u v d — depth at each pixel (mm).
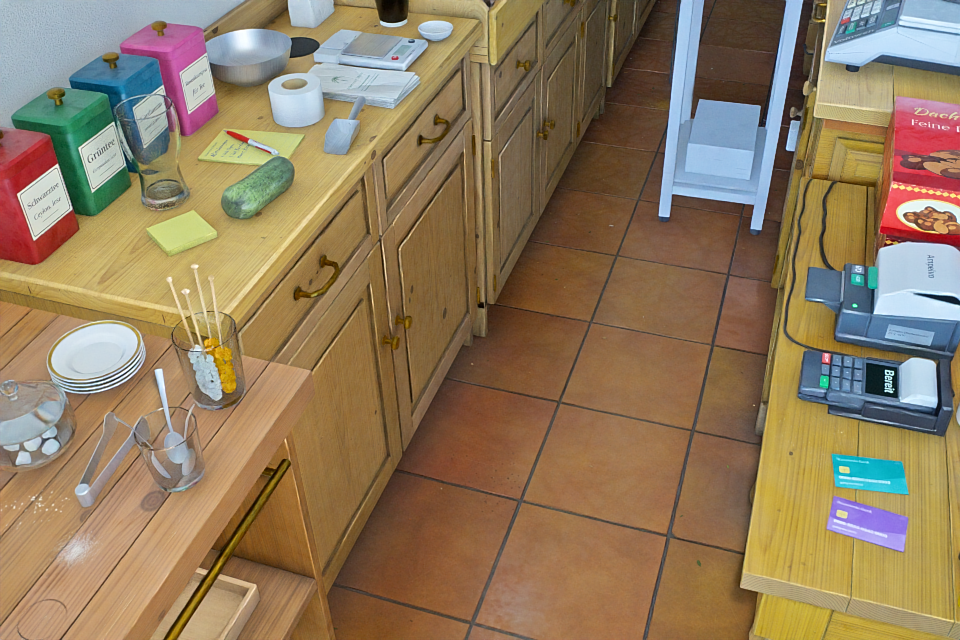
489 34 2058
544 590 1955
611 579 1972
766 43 4115
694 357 2512
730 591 1941
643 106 3659
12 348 1192
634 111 3627
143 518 974
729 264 2837
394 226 1819
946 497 1124
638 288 2752
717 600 1925
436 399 2408
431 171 1960
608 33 3361
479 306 2532
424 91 1769
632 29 3811
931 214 1362
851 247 1535
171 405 1105
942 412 1177
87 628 872
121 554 938
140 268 1323
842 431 1214
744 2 4501
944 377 1215
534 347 2557
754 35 4186
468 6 2032
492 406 2384
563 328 2617
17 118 1355
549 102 2725
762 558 1063
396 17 1976
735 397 2389
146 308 1262
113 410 1102
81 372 1120
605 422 2331
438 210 2054
